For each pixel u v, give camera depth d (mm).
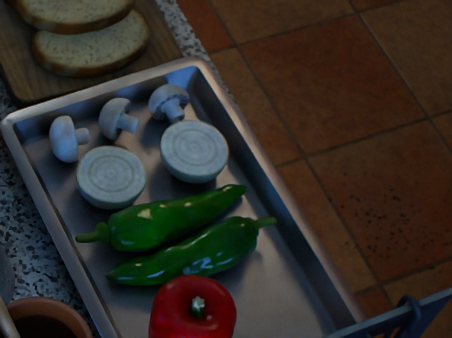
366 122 2300
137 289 1064
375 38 2420
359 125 2295
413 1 2480
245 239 1047
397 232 2167
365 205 2196
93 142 1147
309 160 2246
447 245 2155
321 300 1060
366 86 2348
